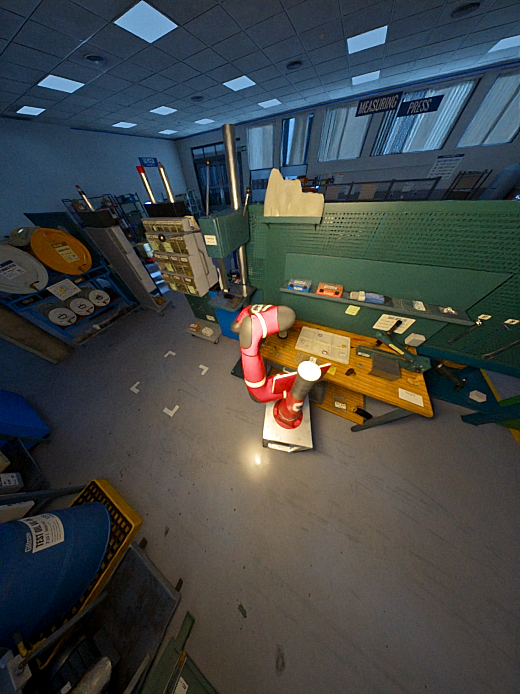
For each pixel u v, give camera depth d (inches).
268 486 52.77
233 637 35.22
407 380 38.97
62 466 60.59
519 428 56.70
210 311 89.27
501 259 28.49
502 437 56.81
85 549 37.38
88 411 75.40
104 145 183.18
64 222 88.23
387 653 32.64
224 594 39.21
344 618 35.82
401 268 33.94
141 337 110.04
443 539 42.41
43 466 60.97
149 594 37.12
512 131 134.19
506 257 27.59
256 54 90.75
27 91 99.75
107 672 23.56
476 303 34.50
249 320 19.81
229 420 68.23
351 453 57.24
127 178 211.16
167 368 89.90
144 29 68.79
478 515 44.76
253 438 62.88
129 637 33.47
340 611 36.46
